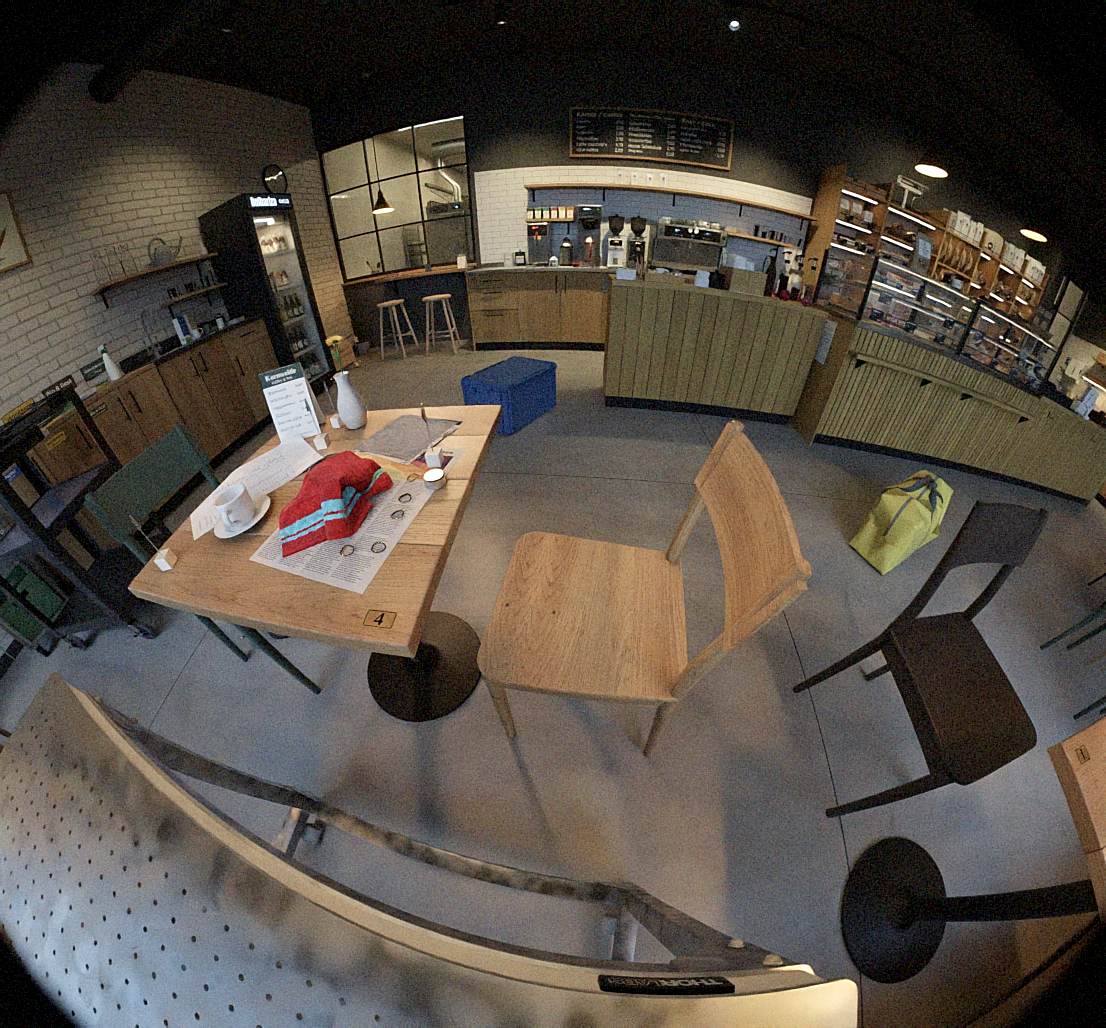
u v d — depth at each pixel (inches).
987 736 15.00
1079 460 56.43
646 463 75.87
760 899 21.78
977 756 14.28
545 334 139.61
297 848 25.26
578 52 72.62
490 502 66.66
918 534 44.20
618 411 95.92
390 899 23.12
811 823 26.15
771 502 16.64
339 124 91.58
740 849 25.76
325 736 34.92
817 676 33.53
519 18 52.91
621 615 27.04
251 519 19.40
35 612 29.03
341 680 40.47
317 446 25.82
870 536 51.60
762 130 83.00
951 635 22.21
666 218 105.25
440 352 150.72
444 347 157.57
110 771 6.35
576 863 26.49
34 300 27.94
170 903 4.26
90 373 48.23
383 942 5.08
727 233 103.96
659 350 83.56
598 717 37.68
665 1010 3.96
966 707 17.23
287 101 72.19
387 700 38.28
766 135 84.03
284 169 88.51
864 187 77.63
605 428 88.13
